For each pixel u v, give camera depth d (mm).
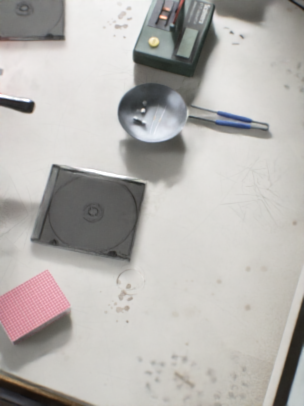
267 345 996
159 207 1079
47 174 1094
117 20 1225
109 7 1236
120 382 966
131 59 1192
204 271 1038
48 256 1038
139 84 1171
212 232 1065
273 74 1191
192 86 1174
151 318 1005
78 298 1013
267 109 1161
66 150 1113
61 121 1135
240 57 1203
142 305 1012
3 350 977
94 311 1006
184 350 988
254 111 1158
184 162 1113
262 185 1102
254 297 1024
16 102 1053
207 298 1021
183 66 1153
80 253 1042
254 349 992
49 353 978
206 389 966
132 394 959
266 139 1137
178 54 1155
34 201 1074
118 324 999
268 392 968
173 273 1035
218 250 1053
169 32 1176
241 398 962
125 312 1007
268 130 1144
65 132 1127
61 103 1150
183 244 1055
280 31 1230
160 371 974
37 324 975
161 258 1044
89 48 1198
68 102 1151
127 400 956
